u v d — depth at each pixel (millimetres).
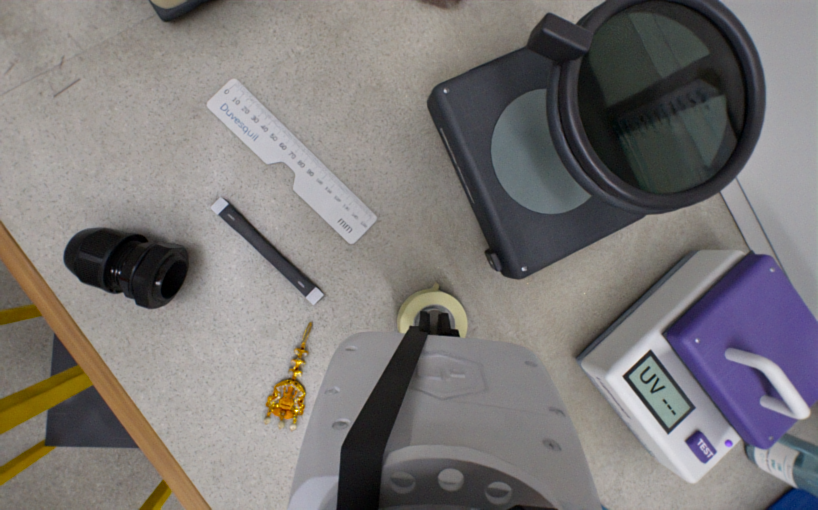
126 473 1129
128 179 281
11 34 268
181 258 262
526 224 280
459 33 310
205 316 291
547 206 280
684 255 344
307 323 301
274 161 293
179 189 286
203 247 289
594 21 168
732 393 271
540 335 327
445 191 313
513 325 324
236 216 285
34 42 270
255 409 298
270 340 298
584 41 159
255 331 296
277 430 300
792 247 316
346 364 157
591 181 180
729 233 349
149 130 282
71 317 280
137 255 244
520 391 141
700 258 316
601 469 339
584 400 335
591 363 303
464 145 273
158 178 283
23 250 273
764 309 272
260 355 297
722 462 355
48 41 271
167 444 290
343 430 116
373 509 92
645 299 325
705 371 270
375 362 158
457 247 315
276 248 296
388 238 308
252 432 298
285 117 294
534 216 281
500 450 109
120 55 278
